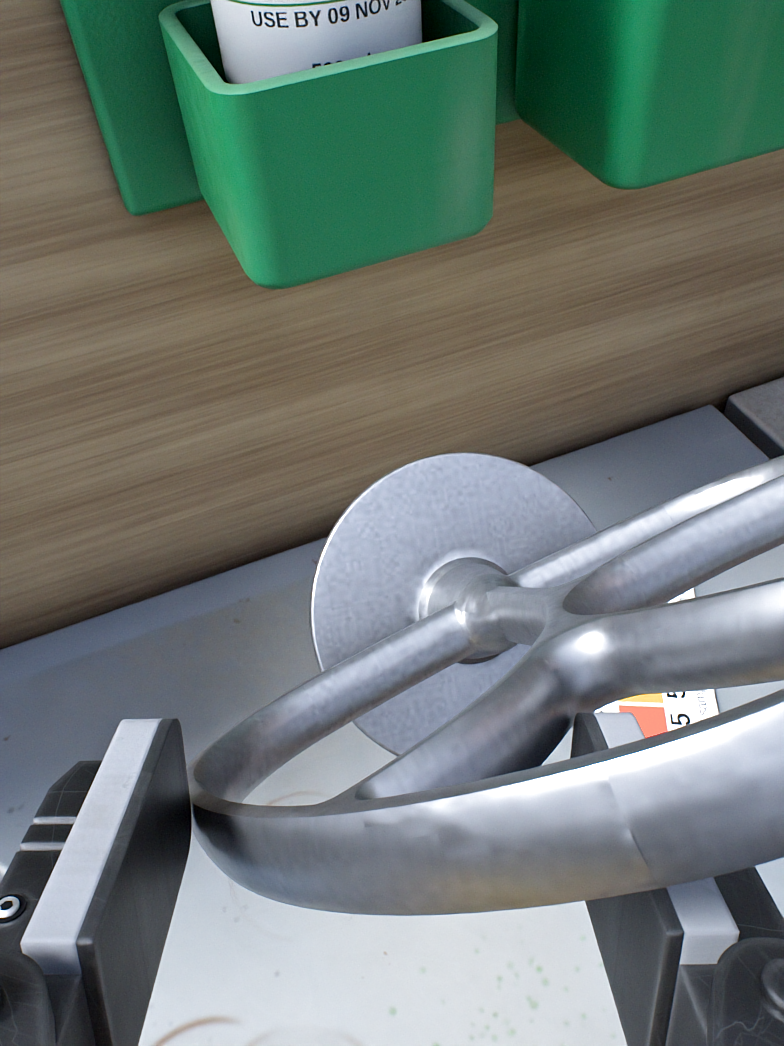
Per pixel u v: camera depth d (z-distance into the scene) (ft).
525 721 0.340
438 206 0.980
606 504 1.770
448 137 0.926
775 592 0.310
